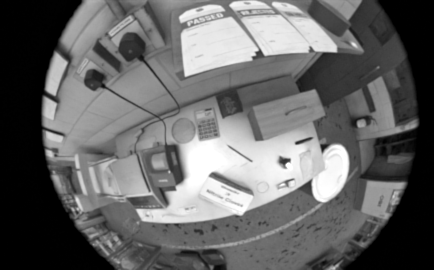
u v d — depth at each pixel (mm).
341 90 833
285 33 120
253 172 508
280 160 518
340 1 104
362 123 1074
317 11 122
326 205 1131
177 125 551
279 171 507
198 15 128
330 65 878
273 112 425
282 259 871
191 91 484
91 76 103
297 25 129
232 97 577
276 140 539
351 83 674
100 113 288
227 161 519
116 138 528
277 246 995
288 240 1016
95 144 492
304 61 509
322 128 1403
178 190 483
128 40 106
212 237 1073
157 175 412
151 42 160
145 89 336
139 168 408
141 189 386
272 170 509
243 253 981
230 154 525
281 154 524
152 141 532
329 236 899
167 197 471
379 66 281
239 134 544
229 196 425
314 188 571
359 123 1144
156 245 928
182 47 116
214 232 1098
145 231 1000
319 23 140
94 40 78
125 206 1089
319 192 557
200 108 569
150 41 153
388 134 540
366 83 490
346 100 1465
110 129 446
